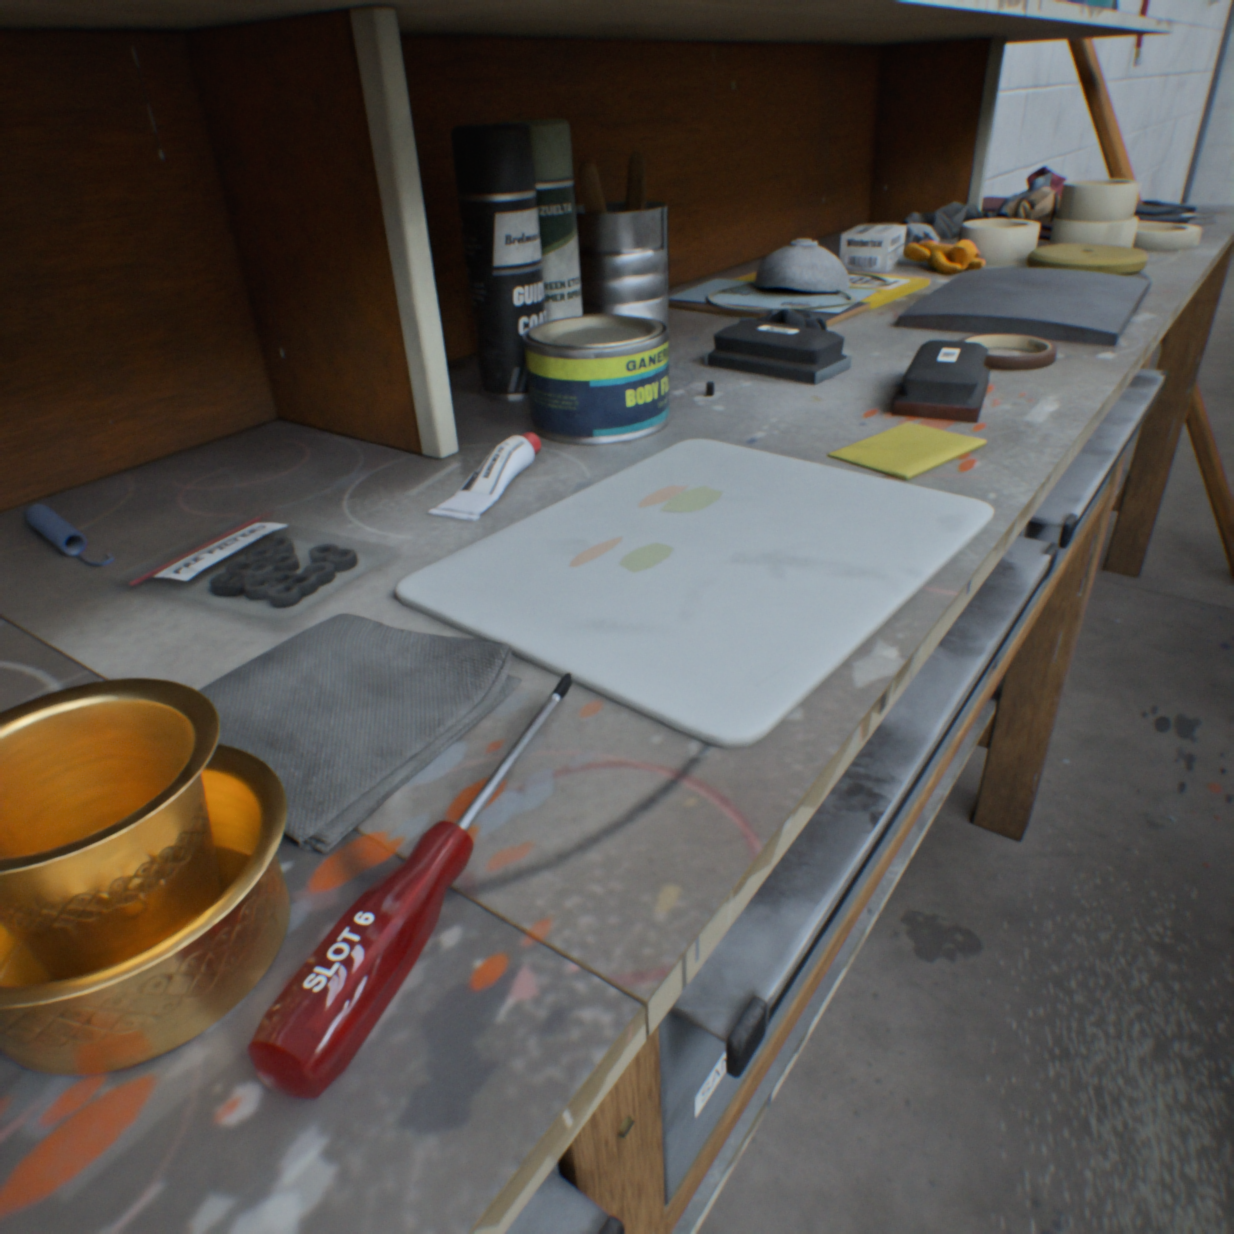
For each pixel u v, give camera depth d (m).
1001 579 0.595
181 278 0.688
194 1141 0.239
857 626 0.440
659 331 0.694
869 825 0.404
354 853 0.329
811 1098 1.051
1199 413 1.939
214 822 0.327
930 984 1.177
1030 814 1.392
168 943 0.241
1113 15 1.259
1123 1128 1.005
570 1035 0.262
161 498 0.642
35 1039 0.247
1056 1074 1.063
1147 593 2.024
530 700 0.408
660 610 0.461
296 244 0.671
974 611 0.561
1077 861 1.348
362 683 0.416
